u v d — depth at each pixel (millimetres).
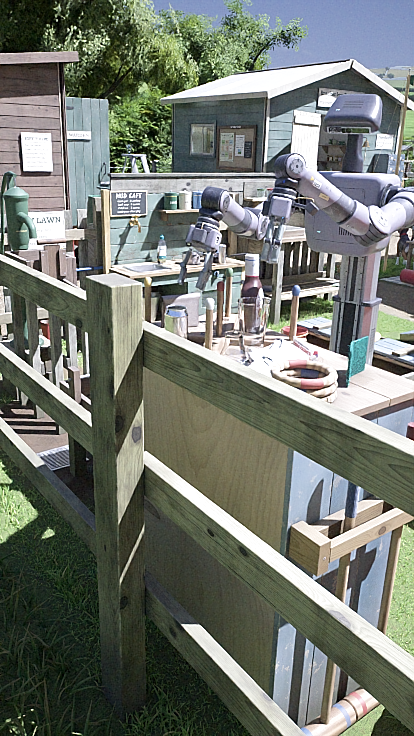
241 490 1440
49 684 1735
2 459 2958
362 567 1563
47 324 4304
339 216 1644
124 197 4555
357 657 946
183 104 10452
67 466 2908
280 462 1304
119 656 1558
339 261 8513
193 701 1694
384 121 10378
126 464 1381
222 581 1585
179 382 1225
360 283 2269
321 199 1608
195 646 1375
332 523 1372
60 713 1648
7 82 6385
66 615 1991
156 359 1283
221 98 9415
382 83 9825
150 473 1400
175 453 1662
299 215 5687
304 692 1574
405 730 1626
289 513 1314
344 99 1978
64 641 1887
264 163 9104
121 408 1328
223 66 25468
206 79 25978
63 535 2397
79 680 1751
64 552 2297
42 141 6748
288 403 969
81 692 1713
